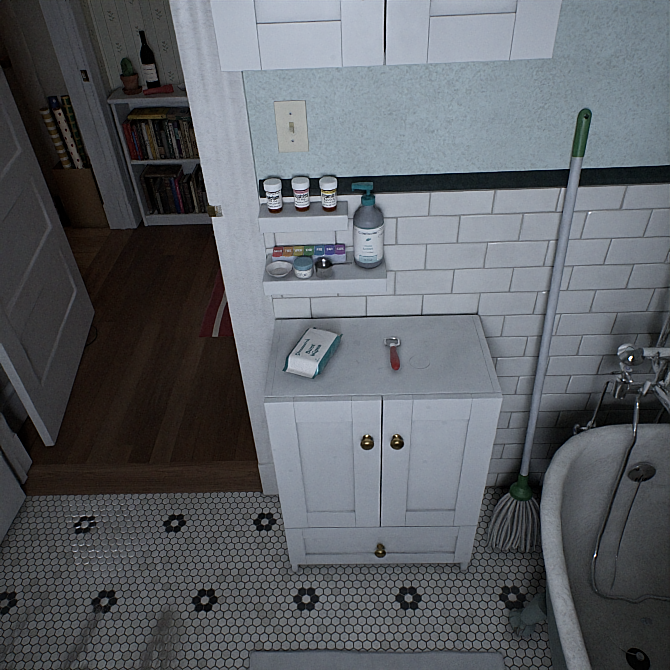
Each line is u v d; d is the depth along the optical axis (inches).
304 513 64.44
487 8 36.67
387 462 58.70
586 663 42.50
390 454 57.91
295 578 73.22
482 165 52.94
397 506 63.43
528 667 64.26
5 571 75.63
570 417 73.47
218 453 89.43
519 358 67.33
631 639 60.04
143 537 78.65
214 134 50.71
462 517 64.59
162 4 125.64
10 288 84.06
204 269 131.17
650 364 67.69
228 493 83.60
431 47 37.82
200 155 51.98
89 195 143.06
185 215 146.45
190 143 135.20
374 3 36.27
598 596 63.35
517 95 49.06
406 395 53.50
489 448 57.16
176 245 140.16
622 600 63.01
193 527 79.50
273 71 48.04
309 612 69.85
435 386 54.14
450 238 57.46
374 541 68.40
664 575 64.58
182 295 123.42
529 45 37.70
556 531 50.76
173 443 91.36
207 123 50.19
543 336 60.28
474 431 55.62
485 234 57.16
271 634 68.01
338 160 52.77
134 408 97.71
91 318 116.67
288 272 54.59
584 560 65.16
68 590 73.25
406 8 36.43
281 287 54.92
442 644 66.41
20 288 86.60
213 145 51.40
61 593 72.98
